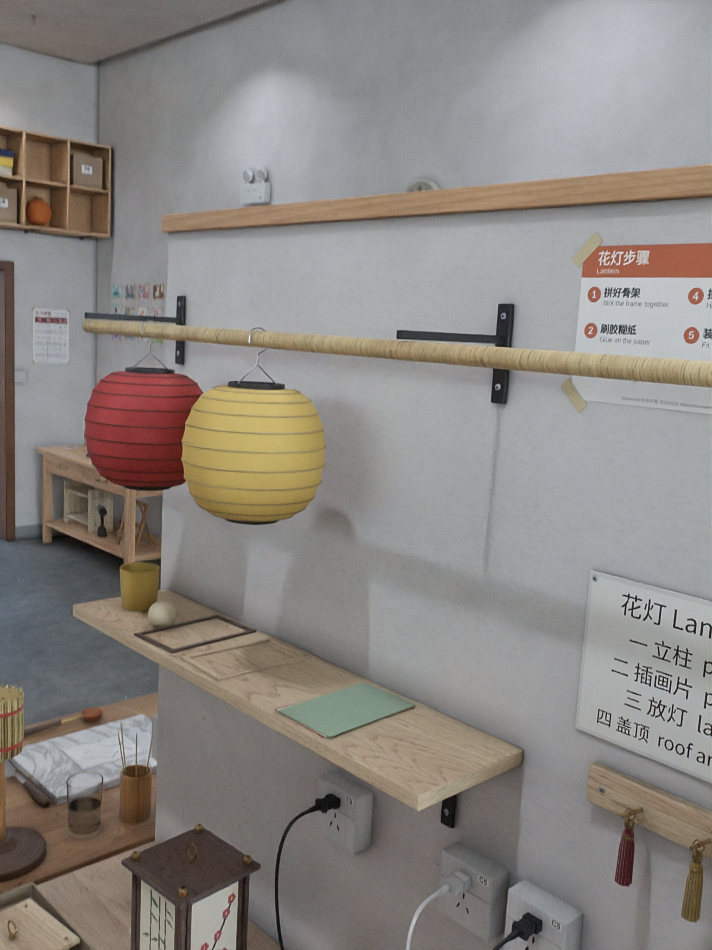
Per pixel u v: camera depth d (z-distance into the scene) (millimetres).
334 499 1376
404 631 1287
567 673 1092
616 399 1019
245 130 5944
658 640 996
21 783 2065
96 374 7625
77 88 7173
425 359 983
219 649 1424
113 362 7404
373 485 1312
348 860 1409
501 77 4454
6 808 1959
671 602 982
